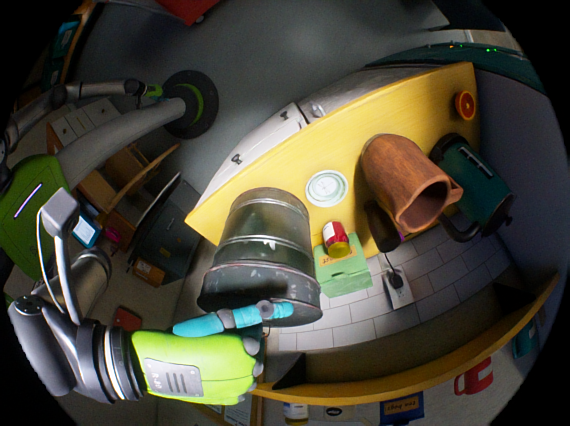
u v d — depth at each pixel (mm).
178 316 1127
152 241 904
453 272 322
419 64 266
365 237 490
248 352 91
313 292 239
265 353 547
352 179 352
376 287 488
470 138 218
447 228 235
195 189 1451
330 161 326
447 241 390
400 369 262
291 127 376
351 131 278
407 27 396
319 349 462
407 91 201
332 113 266
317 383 358
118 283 859
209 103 898
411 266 445
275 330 614
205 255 1516
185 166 1279
